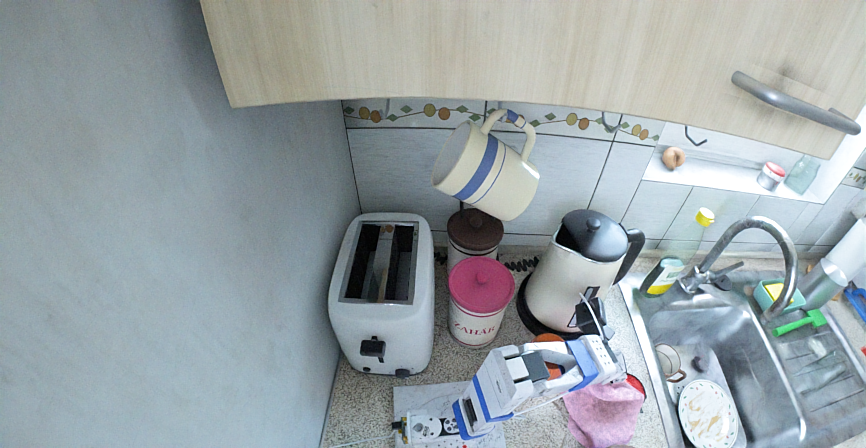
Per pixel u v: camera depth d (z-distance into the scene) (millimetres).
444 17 148
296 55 164
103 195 121
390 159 582
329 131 466
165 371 162
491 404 284
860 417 298
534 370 270
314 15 148
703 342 658
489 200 316
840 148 462
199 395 193
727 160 638
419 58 165
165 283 170
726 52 133
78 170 104
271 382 305
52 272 91
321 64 169
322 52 163
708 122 167
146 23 128
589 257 427
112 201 128
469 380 508
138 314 145
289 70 171
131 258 142
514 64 163
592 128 501
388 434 441
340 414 463
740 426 484
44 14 68
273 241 320
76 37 88
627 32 140
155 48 140
